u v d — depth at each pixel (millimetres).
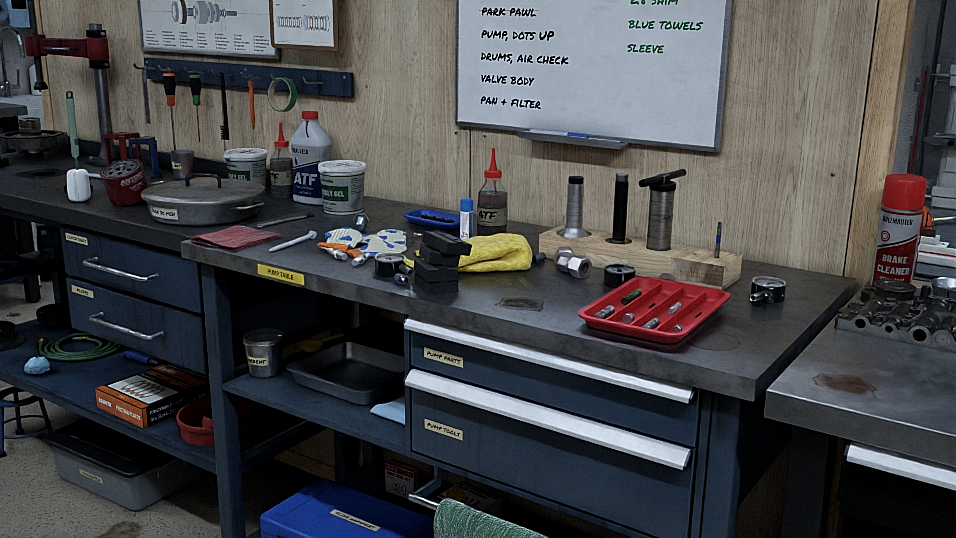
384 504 2052
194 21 2486
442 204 2158
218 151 2569
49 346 2786
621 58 1804
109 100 2725
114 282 2170
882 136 1577
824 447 1173
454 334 1477
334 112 2287
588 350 1335
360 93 2225
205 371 2046
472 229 1817
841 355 1283
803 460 1193
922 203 1507
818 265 1690
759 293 1480
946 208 4104
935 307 1401
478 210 1848
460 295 1520
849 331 1377
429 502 1533
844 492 1161
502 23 1939
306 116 2210
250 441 2224
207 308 1865
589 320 1356
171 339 2091
